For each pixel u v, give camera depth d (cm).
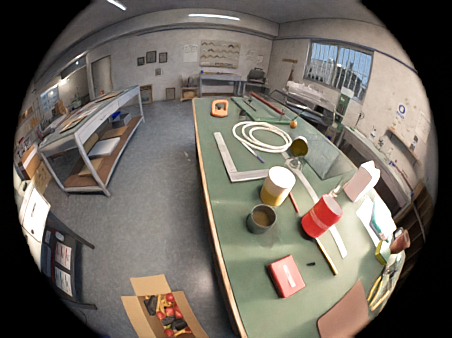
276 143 64.4
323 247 25.8
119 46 202.4
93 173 88.6
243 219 33.8
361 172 34.9
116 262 67.6
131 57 249.4
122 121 196.0
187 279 74.2
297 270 21.0
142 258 78.7
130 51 233.4
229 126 72.6
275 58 331.7
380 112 98.4
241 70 377.7
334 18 78.6
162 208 118.2
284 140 67.9
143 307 38.7
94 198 106.6
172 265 80.7
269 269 22.9
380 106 94.7
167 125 244.1
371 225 28.1
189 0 131.0
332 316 9.1
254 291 19.8
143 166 156.5
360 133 142.0
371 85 97.3
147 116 278.4
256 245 28.5
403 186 52.7
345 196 41.2
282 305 16.4
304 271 22.4
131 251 80.2
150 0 86.2
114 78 271.1
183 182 145.4
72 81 300.3
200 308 56.9
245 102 103.4
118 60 235.7
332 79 180.9
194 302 60.3
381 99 87.9
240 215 34.6
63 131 56.2
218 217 33.6
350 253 23.3
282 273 20.9
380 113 99.0
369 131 130.4
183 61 317.5
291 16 162.9
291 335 8.8
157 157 172.0
